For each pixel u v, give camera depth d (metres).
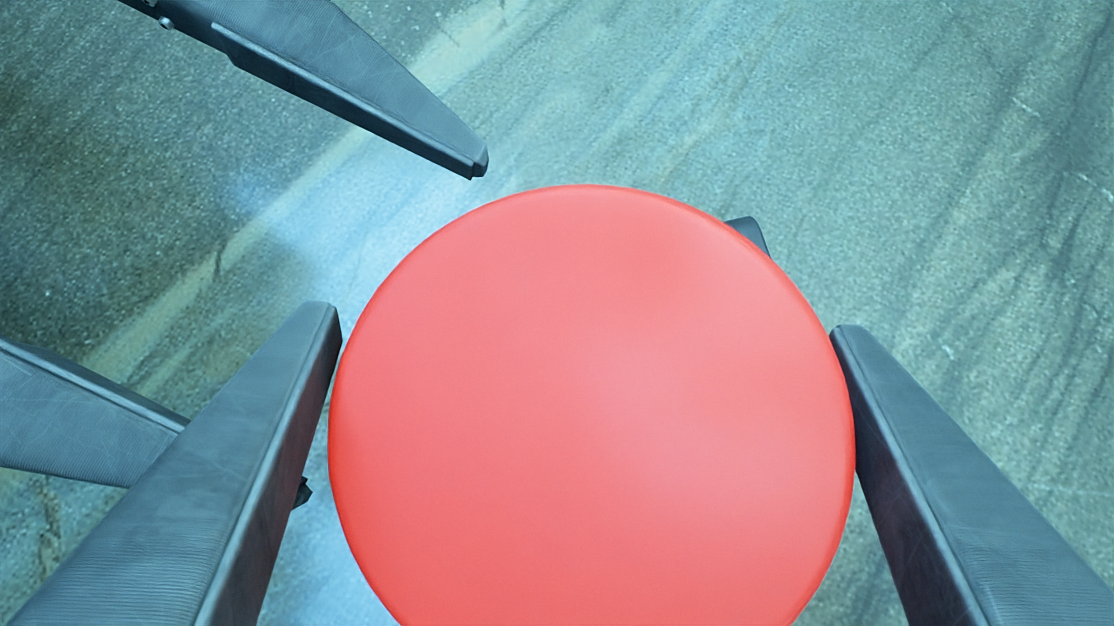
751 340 0.097
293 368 0.097
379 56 0.127
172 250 0.346
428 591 0.102
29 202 0.354
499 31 0.384
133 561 0.072
